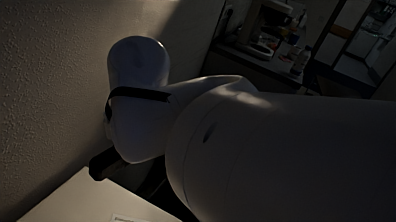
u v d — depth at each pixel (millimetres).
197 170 120
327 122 80
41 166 650
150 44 318
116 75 295
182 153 137
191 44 1306
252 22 1633
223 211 99
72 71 598
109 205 708
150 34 863
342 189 61
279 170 79
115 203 719
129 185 1418
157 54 312
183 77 1438
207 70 1722
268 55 1694
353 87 5353
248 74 1640
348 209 58
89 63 641
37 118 563
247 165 91
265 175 82
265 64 1651
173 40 1068
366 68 7488
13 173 572
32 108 537
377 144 63
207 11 1301
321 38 3933
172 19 967
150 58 307
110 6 617
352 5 5441
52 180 721
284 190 74
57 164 709
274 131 91
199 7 1171
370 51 8005
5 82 454
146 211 728
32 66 491
